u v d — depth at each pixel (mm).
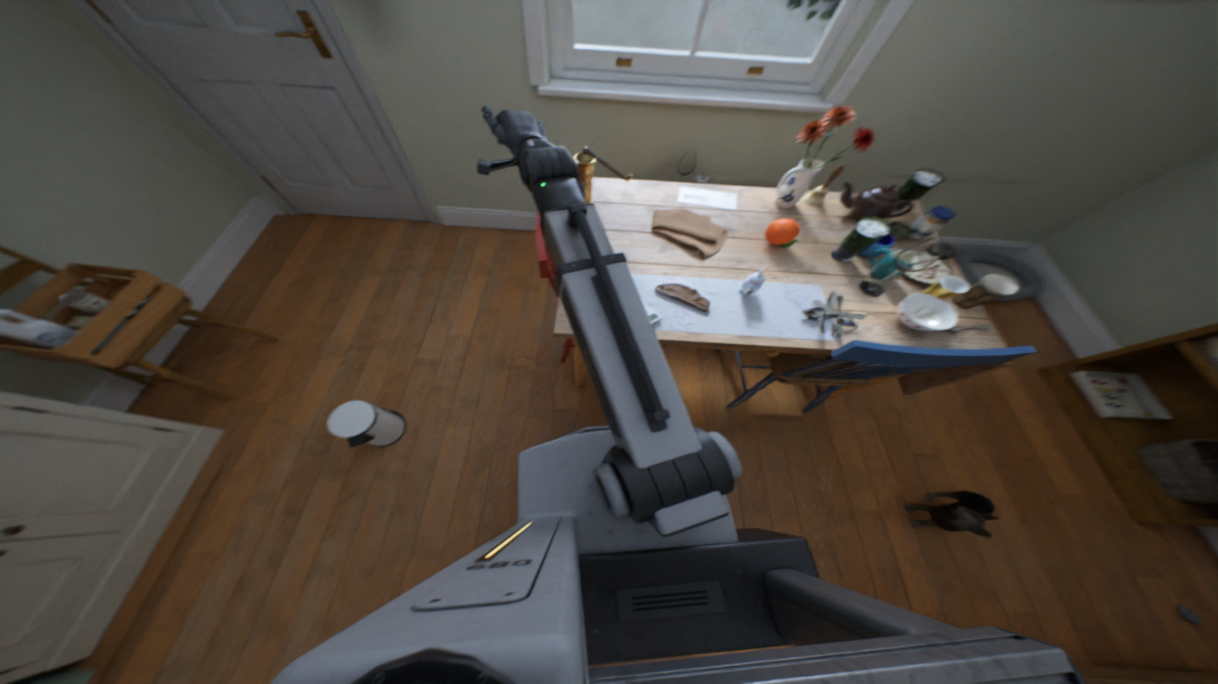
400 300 1923
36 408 1011
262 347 1753
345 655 91
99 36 1357
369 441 1412
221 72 1458
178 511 1384
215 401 1608
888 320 1055
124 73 1481
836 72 1373
